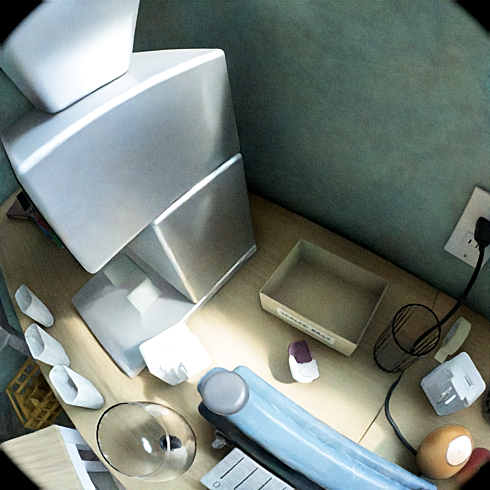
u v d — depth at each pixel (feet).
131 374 1.188
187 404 1.150
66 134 0.544
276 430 0.752
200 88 0.791
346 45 0.843
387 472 0.701
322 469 0.649
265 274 1.537
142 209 0.856
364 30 0.747
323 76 1.017
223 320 1.400
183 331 1.076
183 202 0.991
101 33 0.546
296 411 0.922
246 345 1.309
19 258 1.843
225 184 1.126
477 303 1.186
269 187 1.800
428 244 1.233
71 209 0.649
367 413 1.031
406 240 1.325
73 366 1.280
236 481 0.768
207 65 0.758
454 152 0.847
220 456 0.987
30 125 0.667
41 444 1.150
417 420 0.954
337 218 1.582
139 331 1.320
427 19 0.555
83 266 0.781
